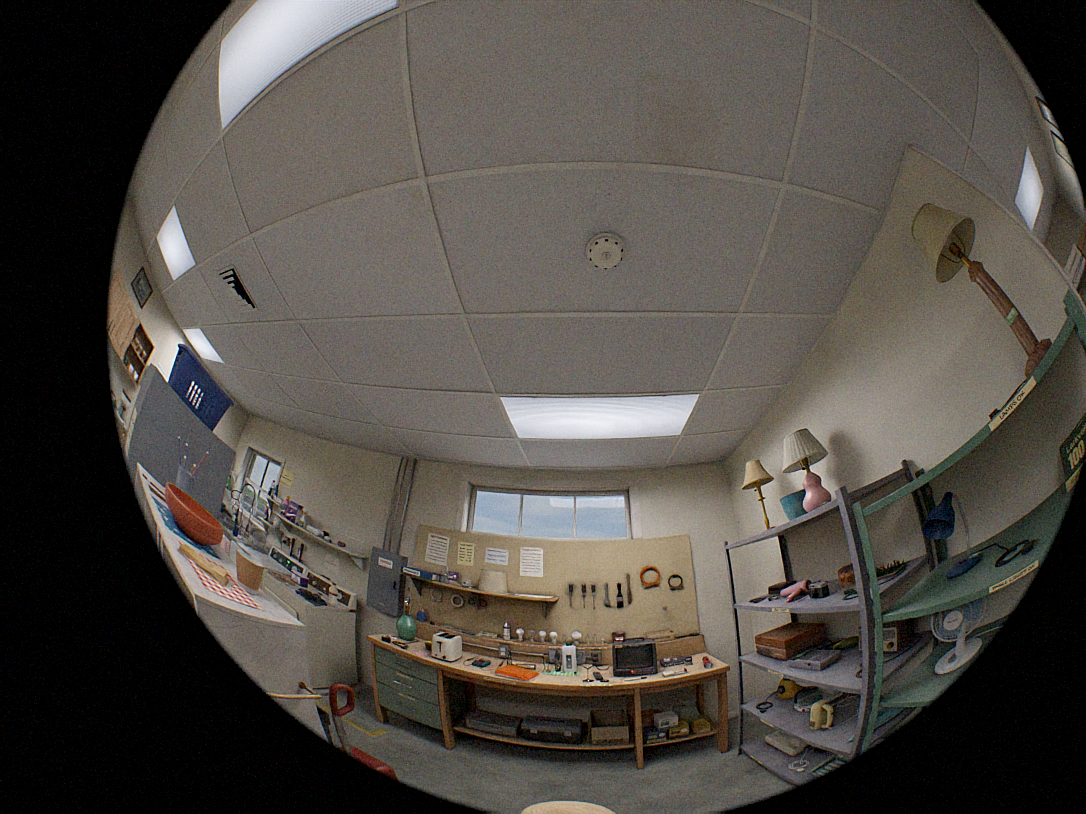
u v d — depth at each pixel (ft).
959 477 1.500
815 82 1.945
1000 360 1.190
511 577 6.142
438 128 2.324
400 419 6.417
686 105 2.329
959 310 1.844
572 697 3.660
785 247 3.462
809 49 1.673
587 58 2.002
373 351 4.611
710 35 1.785
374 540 6.159
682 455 8.099
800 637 2.523
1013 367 0.982
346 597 4.075
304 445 7.797
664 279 3.818
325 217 2.735
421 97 2.050
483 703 3.096
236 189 1.880
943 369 2.092
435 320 4.172
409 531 6.675
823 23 1.395
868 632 1.097
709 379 5.400
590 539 7.452
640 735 1.988
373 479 7.621
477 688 3.470
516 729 2.121
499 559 6.474
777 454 5.941
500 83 2.103
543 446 7.252
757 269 3.695
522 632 4.850
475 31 1.674
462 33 1.662
